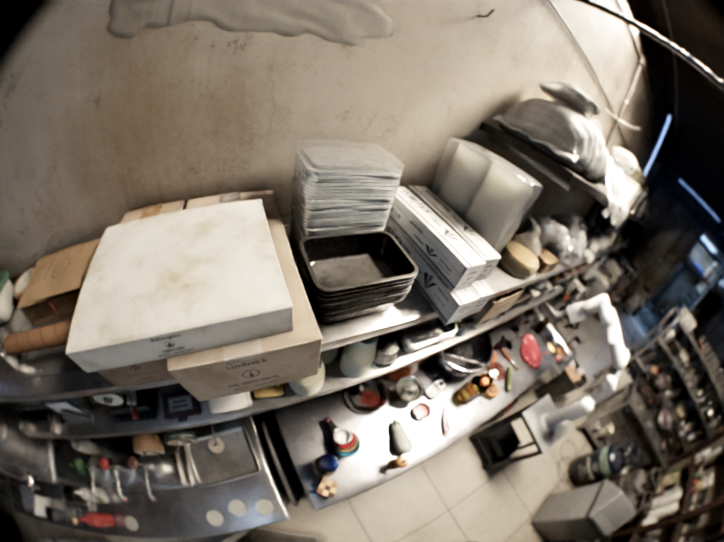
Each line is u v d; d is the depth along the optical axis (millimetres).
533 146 556
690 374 1116
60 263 254
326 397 995
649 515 620
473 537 1151
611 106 769
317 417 923
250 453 740
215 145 402
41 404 197
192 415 474
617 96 718
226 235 319
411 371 1055
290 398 598
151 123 289
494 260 516
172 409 453
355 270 483
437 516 1273
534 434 1205
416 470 1521
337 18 300
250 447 756
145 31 144
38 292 194
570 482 1497
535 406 1350
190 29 196
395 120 545
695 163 1345
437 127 605
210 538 793
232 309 244
